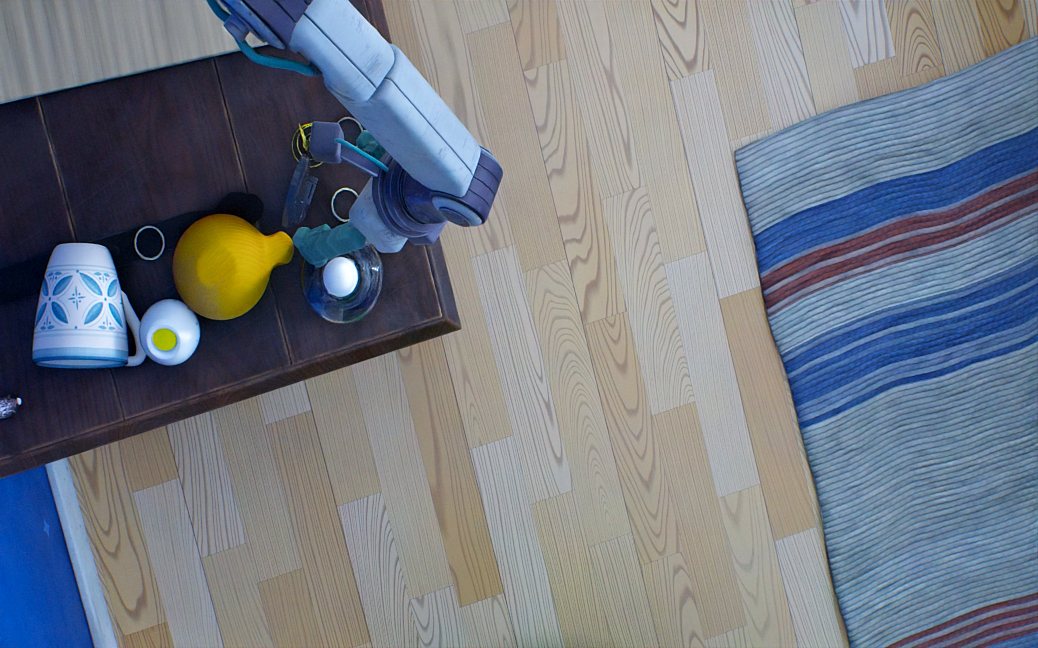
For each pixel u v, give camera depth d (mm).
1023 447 2003
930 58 1961
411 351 1909
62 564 1770
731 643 1980
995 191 1976
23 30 1337
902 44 1956
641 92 1921
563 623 1953
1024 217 1983
